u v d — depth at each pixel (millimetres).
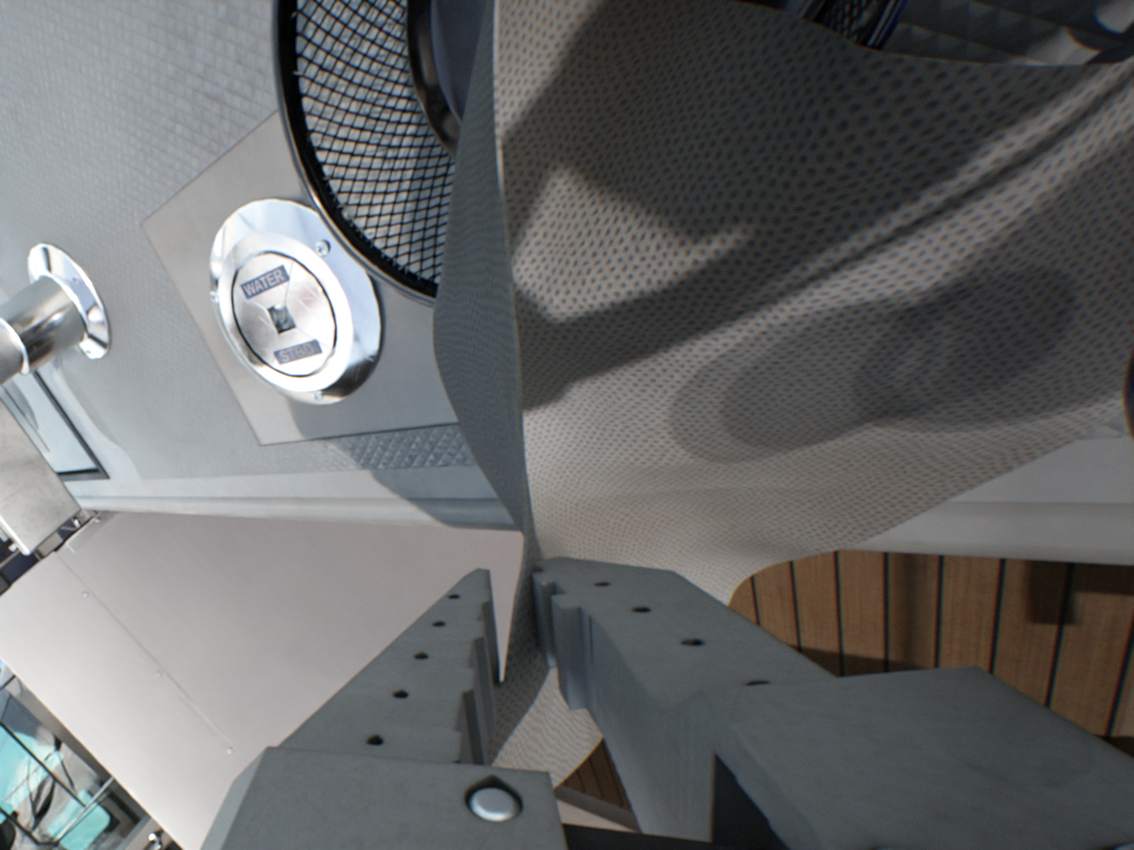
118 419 442
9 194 343
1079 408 118
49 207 325
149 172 258
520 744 119
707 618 73
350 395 265
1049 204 91
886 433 134
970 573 904
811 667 60
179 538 911
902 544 162
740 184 102
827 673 59
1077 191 90
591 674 85
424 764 56
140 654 859
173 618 886
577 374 148
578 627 85
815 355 118
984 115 83
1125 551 134
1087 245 96
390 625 1002
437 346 149
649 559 203
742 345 122
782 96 94
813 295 108
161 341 336
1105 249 96
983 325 105
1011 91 81
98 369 411
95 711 826
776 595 1129
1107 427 123
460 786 52
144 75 226
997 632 930
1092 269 98
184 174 245
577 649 87
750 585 1151
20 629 814
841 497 158
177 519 916
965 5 103
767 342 119
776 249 104
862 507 158
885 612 1020
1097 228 95
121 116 248
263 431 329
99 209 297
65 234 331
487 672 87
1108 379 111
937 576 935
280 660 928
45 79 263
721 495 173
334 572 986
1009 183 89
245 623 921
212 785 859
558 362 147
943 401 121
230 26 192
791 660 62
